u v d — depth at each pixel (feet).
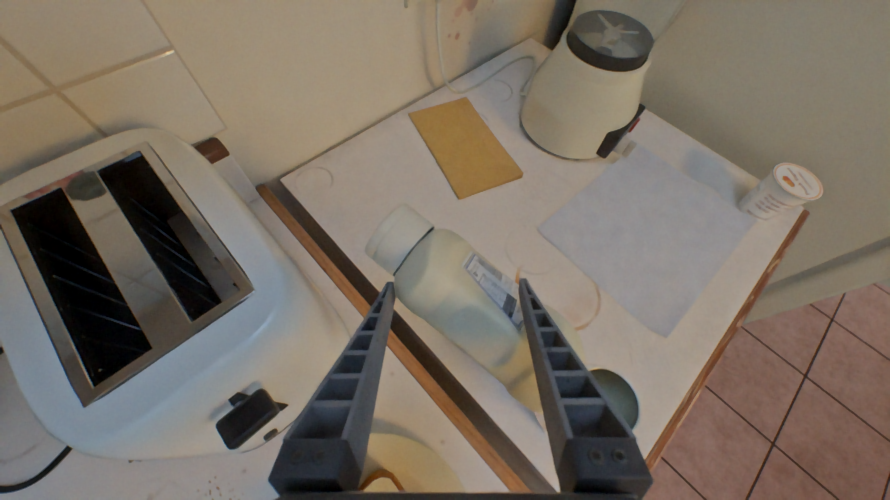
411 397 1.224
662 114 2.214
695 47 1.880
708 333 1.426
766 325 4.676
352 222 1.570
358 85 1.652
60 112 0.963
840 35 1.483
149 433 0.630
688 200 1.750
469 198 1.677
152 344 0.666
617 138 1.630
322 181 1.669
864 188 1.717
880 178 1.654
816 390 4.303
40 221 0.840
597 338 1.386
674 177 1.822
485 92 2.056
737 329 1.444
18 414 1.125
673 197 1.756
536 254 1.552
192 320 0.703
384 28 1.538
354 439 0.403
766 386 4.287
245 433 0.686
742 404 4.167
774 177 1.544
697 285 1.525
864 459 3.964
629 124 1.675
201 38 1.091
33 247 0.761
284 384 0.867
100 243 0.758
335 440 0.377
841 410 4.207
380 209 1.613
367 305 1.373
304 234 1.506
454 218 1.616
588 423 0.426
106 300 0.868
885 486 3.851
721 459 3.870
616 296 1.474
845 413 4.193
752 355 4.464
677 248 1.611
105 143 0.894
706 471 3.805
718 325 1.446
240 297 0.721
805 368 4.427
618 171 1.817
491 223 1.616
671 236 1.641
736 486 3.755
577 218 1.656
